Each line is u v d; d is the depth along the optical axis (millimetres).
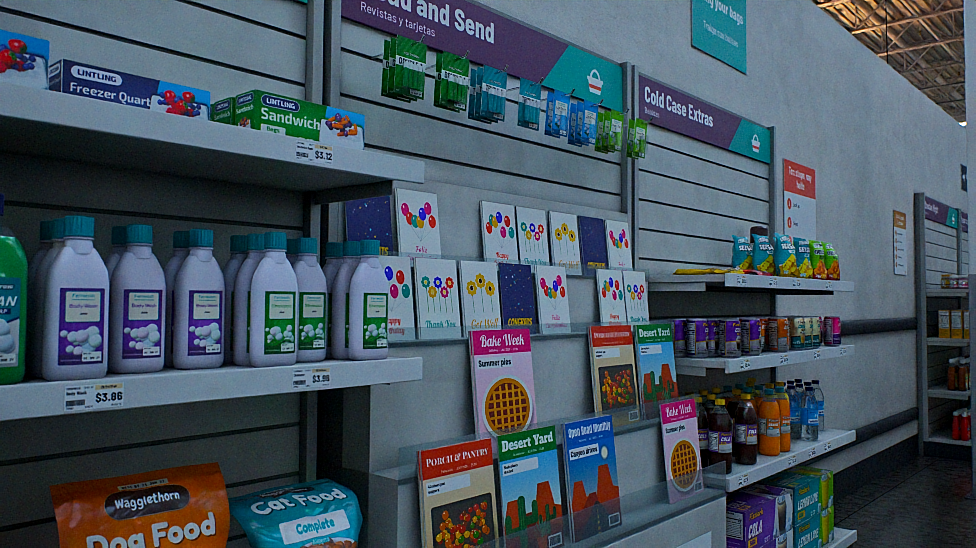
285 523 1230
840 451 4135
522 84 1904
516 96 2100
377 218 1680
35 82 933
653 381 2215
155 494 1106
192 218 1408
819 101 4012
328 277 1375
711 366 2306
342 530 1289
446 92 1712
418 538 1457
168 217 1374
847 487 4199
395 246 1732
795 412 2940
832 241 4114
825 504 2944
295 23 1576
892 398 4898
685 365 2364
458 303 1760
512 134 2084
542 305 1991
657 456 2124
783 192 3610
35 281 991
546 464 1723
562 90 2244
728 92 3194
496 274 1873
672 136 2747
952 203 6334
